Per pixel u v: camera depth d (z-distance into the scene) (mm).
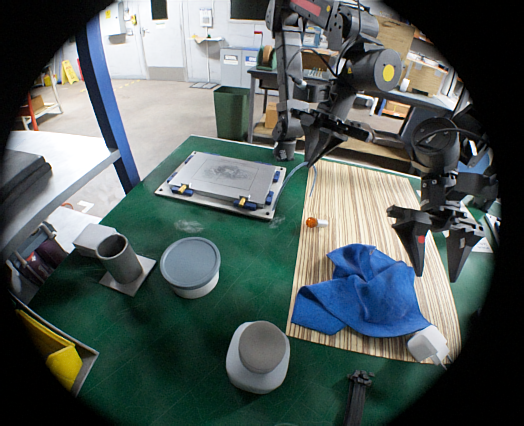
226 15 3495
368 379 249
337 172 611
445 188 282
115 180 1884
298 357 280
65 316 295
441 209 275
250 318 317
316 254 404
